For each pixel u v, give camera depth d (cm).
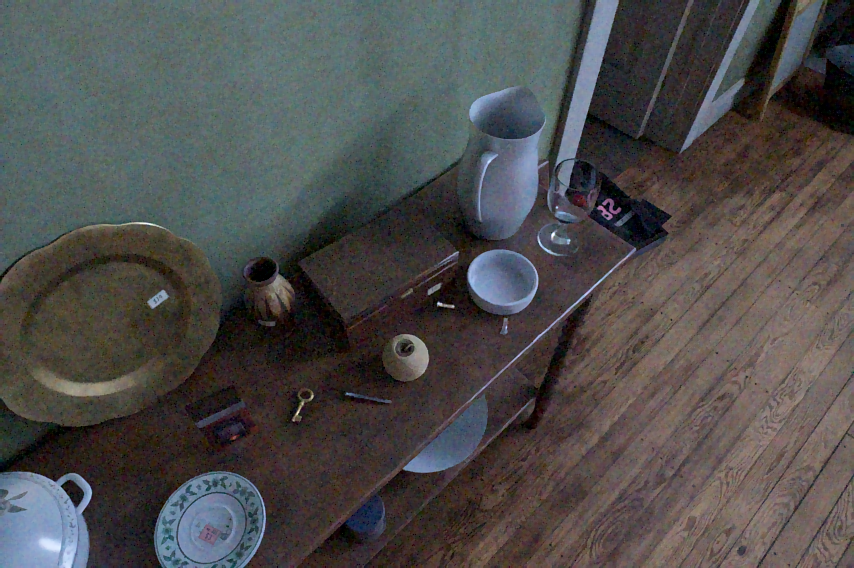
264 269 88.3
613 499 157.7
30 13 54.8
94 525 79.2
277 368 93.2
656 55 215.0
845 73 229.8
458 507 156.5
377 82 92.9
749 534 152.5
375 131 99.7
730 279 201.1
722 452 165.4
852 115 239.5
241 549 75.3
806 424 170.3
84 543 69.9
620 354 183.9
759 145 241.5
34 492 68.9
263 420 88.1
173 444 85.9
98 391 83.3
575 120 148.6
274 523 79.4
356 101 92.2
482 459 164.2
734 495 158.4
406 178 114.7
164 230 78.5
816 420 171.0
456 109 112.6
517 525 153.8
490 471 162.2
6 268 68.1
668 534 152.5
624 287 199.1
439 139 114.6
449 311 99.6
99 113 64.9
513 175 95.1
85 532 70.9
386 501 136.4
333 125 91.8
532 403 174.1
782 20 234.1
